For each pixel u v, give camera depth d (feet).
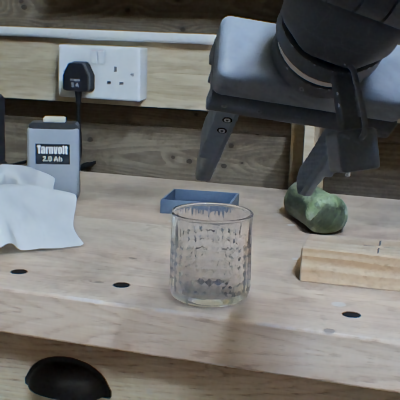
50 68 4.937
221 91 1.866
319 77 1.738
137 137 5.061
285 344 2.681
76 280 3.050
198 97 4.708
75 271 3.152
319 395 2.877
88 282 3.032
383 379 2.608
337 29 1.644
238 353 2.734
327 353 2.645
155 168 5.065
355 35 1.645
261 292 2.979
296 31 1.679
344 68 1.743
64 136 4.189
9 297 2.948
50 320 2.917
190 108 4.733
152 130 5.025
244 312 2.779
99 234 3.665
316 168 2.226
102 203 4.234
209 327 2.746
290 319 2.729
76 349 3.122
